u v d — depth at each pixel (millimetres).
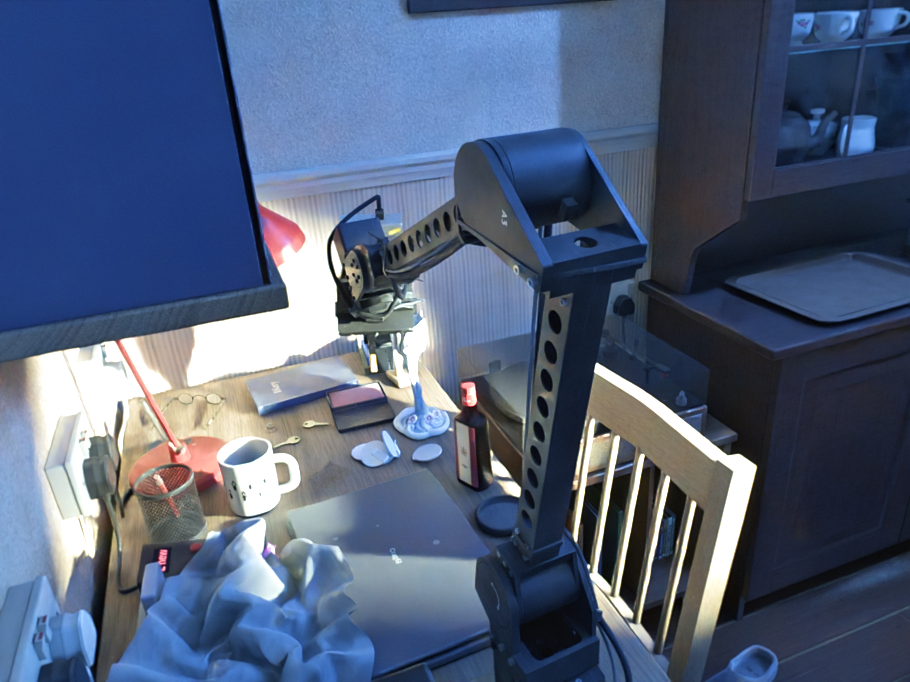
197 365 1486
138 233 459
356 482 1122
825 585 1841
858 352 1498
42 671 616
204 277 484
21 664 590
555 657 657
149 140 441
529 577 653
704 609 882
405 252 824
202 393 1439
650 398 977
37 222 436
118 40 415
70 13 402
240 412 1356
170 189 456
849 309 1533
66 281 454
